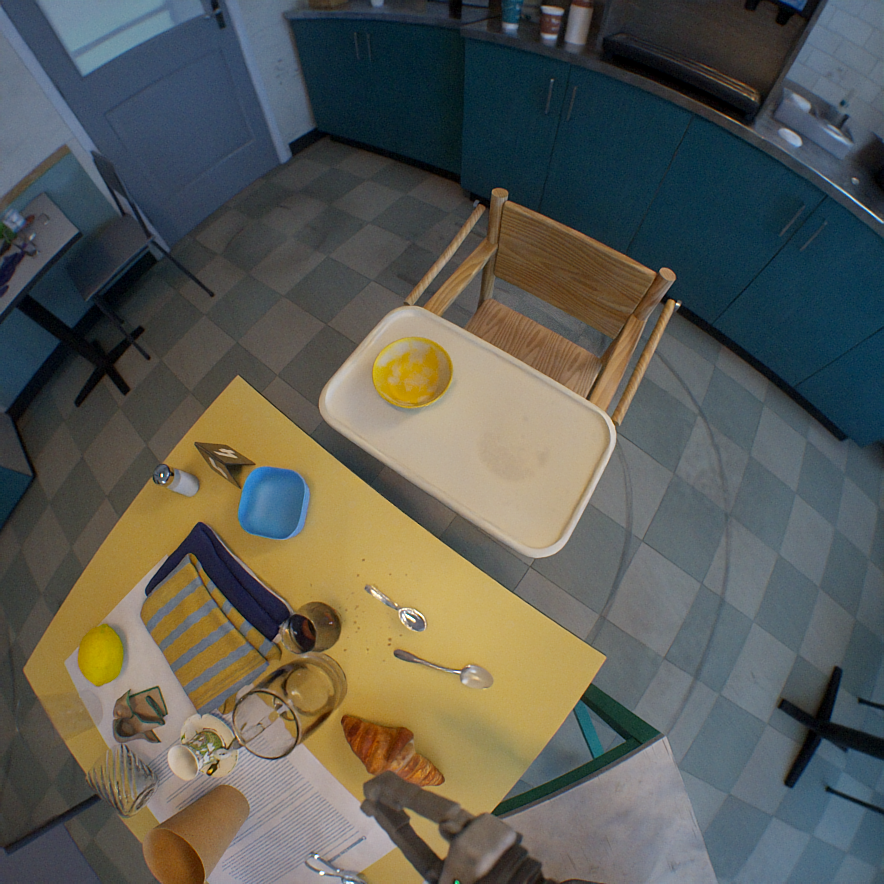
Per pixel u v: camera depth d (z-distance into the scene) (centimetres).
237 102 154.7
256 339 153.0
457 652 45.2
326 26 129.6
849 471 124.1
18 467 118.7
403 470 53.0
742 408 137.0
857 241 71.5
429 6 113.7
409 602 47.8
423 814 21.3
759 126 74.4
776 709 92.0
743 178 86.4
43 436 139.1
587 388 80.2
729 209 97.8
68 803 78.3
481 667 44.4
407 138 172.3
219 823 29.3
